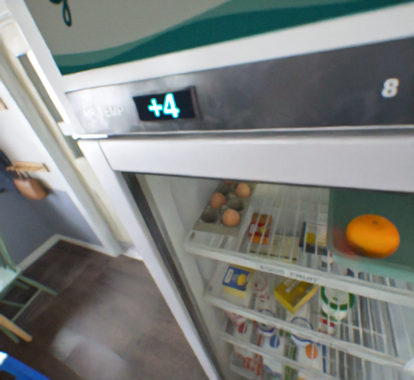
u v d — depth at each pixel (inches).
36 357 67.34
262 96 7.25
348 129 7.54
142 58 8.16
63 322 75.05
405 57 5.40
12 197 93.81
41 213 103.02
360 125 6.61
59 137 67.01
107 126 11.02
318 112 6.86
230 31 6.54
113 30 7.98
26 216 98.95
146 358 61.56
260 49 6.62
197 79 7.79
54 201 88.84
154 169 11.48
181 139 9.81
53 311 79.24
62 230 104.85
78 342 68.64
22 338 73.15
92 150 12.66
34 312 80.39
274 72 6.71
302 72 6.42
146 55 8.03
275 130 7.96
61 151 70.79
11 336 70.65
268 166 8.68
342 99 6.41
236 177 9.63
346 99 6.37
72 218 91.47
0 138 76.29
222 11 6.34
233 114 8.00
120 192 14.02
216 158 9.47
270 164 8.59
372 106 6.22
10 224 93.91
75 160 70.89
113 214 82.50
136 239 16.93
